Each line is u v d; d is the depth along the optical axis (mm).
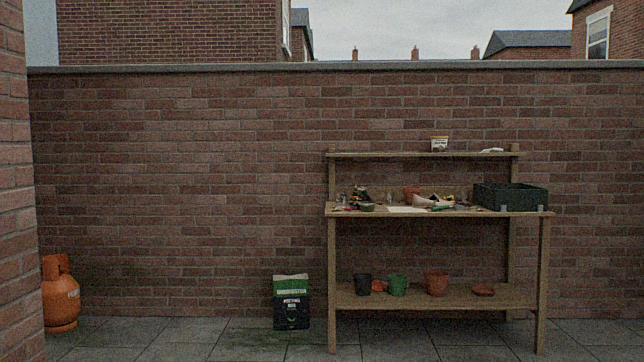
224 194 3129
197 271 3185
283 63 2998
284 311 2958
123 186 3144
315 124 3060
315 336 2887
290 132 3071
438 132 3040
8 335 1430
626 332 2905
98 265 3206
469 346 2735
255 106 3061
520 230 3087
